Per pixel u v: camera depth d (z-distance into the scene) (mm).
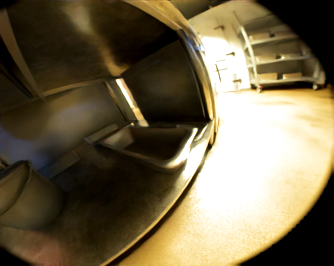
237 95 1157
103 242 81
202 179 327
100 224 123
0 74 83
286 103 426
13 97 178
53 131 597
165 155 295
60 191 229
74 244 74
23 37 88
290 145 201
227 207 174
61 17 84
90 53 297
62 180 314
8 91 141
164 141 336
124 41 277
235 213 143
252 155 299
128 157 303
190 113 532
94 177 292
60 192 224
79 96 699
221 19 621
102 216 143
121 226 114
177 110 580
